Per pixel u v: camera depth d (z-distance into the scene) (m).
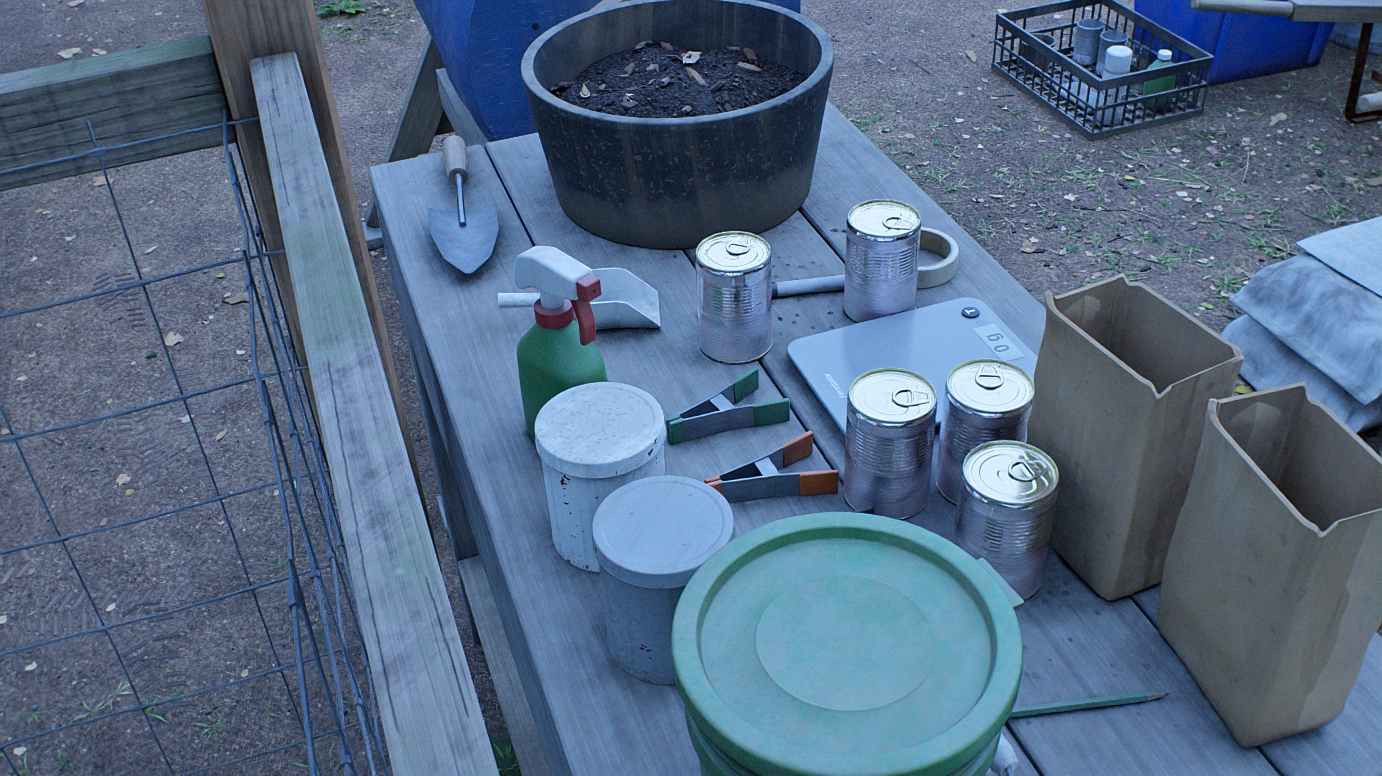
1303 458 0.893
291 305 1.185
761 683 0.748
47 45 4.320
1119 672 0.969
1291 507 0.791
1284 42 3.589
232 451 2.556
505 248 1.496
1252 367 2.556
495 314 1.390
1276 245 2.938
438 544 2.319
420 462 2.500
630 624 0.953
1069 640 0.997
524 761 1.701
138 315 2.963
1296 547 0.791
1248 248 2.946
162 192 3.432
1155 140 3.375
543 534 1.119
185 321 2.933
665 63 1.580
